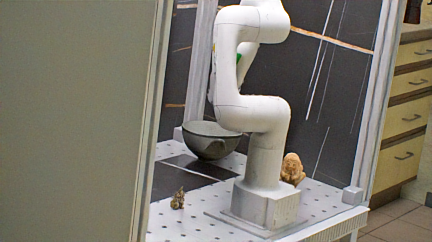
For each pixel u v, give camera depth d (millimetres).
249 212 2102
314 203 2318
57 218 1760
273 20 2075
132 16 1572
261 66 2546
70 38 1672
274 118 2064
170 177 2365
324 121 2446
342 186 2439
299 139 2502
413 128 4424
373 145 2330
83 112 1677
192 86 2659
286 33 2095
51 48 1706
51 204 1765
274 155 2092
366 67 2348
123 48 1595
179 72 2619
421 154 4616
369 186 2375
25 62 1755
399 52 4072
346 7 2360
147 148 1635
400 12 2254
